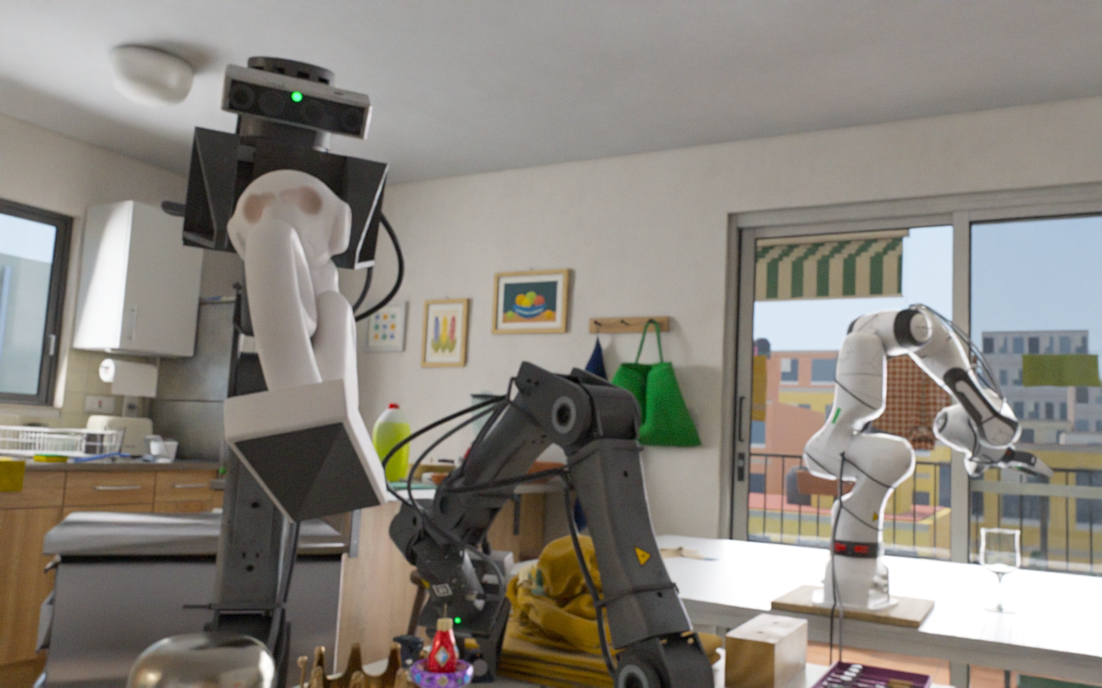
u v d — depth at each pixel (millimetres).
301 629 1899
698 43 2777
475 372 4128
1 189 3728
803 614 1874
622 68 2989
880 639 1804
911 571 2670
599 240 3891
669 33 2719
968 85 2989
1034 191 3111
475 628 1067
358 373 4472
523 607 1220
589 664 1111
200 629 1816
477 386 4114
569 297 3931
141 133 3909
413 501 1017
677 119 3429
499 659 1137
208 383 4130
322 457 377
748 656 1165
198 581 1821
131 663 1759
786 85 3062
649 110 3351
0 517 3173
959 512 3117
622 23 2670
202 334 4189
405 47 2909
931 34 2643
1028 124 3116
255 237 379
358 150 3997
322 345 424
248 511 823
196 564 1822
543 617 1170
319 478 395
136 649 1765
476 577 1083
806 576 2449
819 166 3458
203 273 4641
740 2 2510
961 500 3118
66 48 3048
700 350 3607
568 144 3778
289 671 1883
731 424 3566
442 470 3436
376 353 4430
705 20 2625
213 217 452
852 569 1904
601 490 817
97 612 1741
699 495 3539
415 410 4272
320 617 1917
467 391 4138
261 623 800
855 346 2015
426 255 4348
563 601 1230
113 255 3928
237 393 852
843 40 2709
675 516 3577
